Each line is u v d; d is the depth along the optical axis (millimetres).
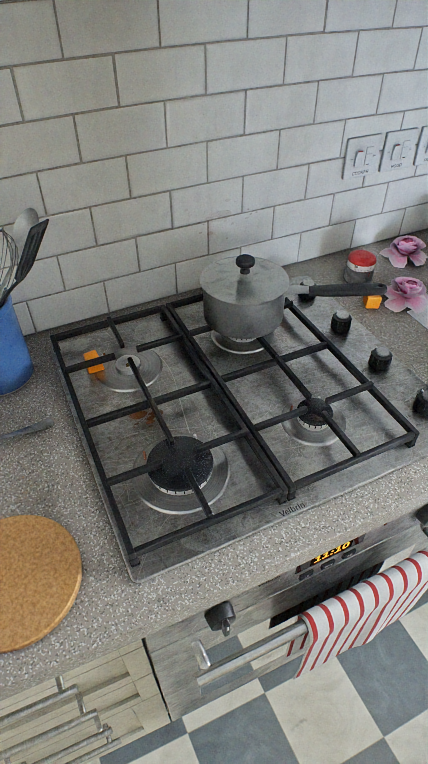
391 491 709
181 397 841
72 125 762
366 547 800
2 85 687
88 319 1010
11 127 727
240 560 638
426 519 780
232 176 938
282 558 639
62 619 584
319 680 1329
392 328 977
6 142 737
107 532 669
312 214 1080
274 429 788
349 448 713
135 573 621
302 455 750
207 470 704
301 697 1300
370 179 1084
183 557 636
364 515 682
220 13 744
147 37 725
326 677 1334
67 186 820
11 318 796
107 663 721
